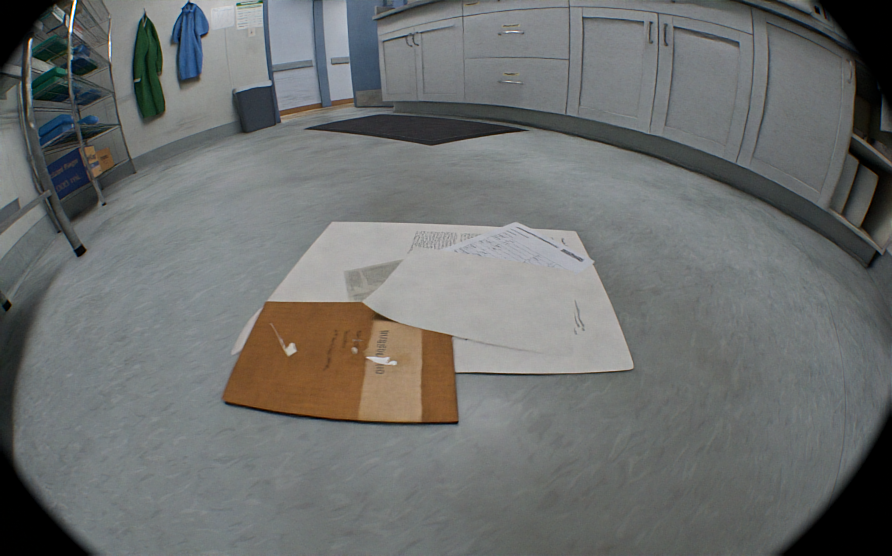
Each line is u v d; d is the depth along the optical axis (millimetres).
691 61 579
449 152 860
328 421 203
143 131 1526
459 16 1111
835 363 128
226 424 186
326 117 2200
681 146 877
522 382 234
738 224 488
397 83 1745
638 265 366
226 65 1720
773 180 566
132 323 276
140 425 157
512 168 719
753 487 77
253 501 129
